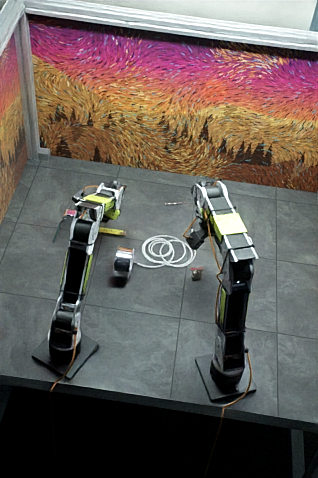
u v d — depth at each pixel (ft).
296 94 6.930
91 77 7.106
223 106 7.161
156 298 6.606
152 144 7.693
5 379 5.941
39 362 5.993
